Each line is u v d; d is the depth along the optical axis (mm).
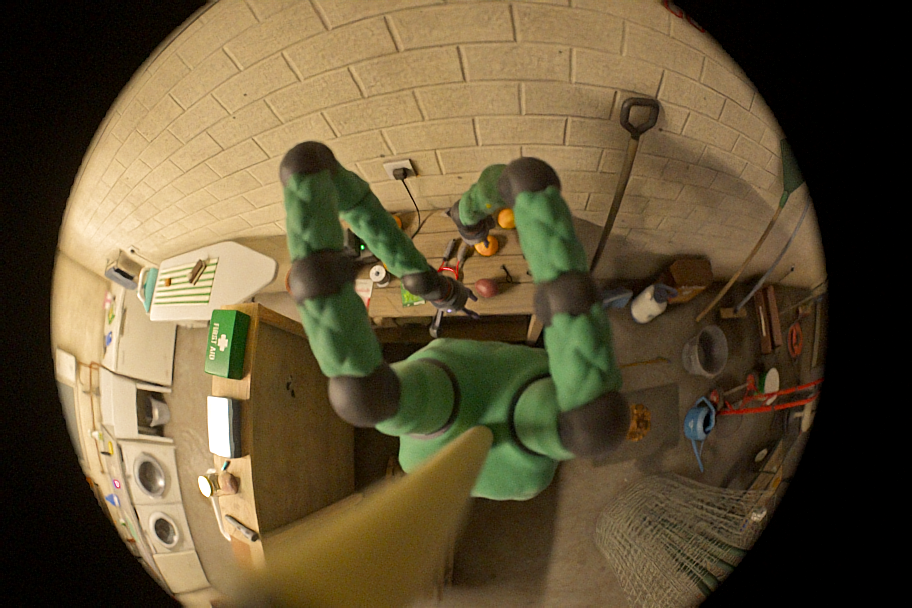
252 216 1216
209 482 766
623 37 389
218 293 1256
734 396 1428
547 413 502
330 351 464
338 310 458
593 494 1531
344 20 427
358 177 548
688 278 1328
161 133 580
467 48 531
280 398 1216
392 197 1154
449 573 1472
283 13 355
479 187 613
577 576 1377
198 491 1984
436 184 1076
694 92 448
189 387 2233
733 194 788
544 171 457
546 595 1374
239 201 1091
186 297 1307
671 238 1253
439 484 180
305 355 1429
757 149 479
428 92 676
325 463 1501
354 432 1883
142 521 1235
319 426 1494
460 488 202
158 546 1261
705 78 369
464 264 1146
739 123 438
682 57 351
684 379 1569
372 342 496
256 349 1093
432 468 213
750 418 1332
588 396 416
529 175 456
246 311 1046
